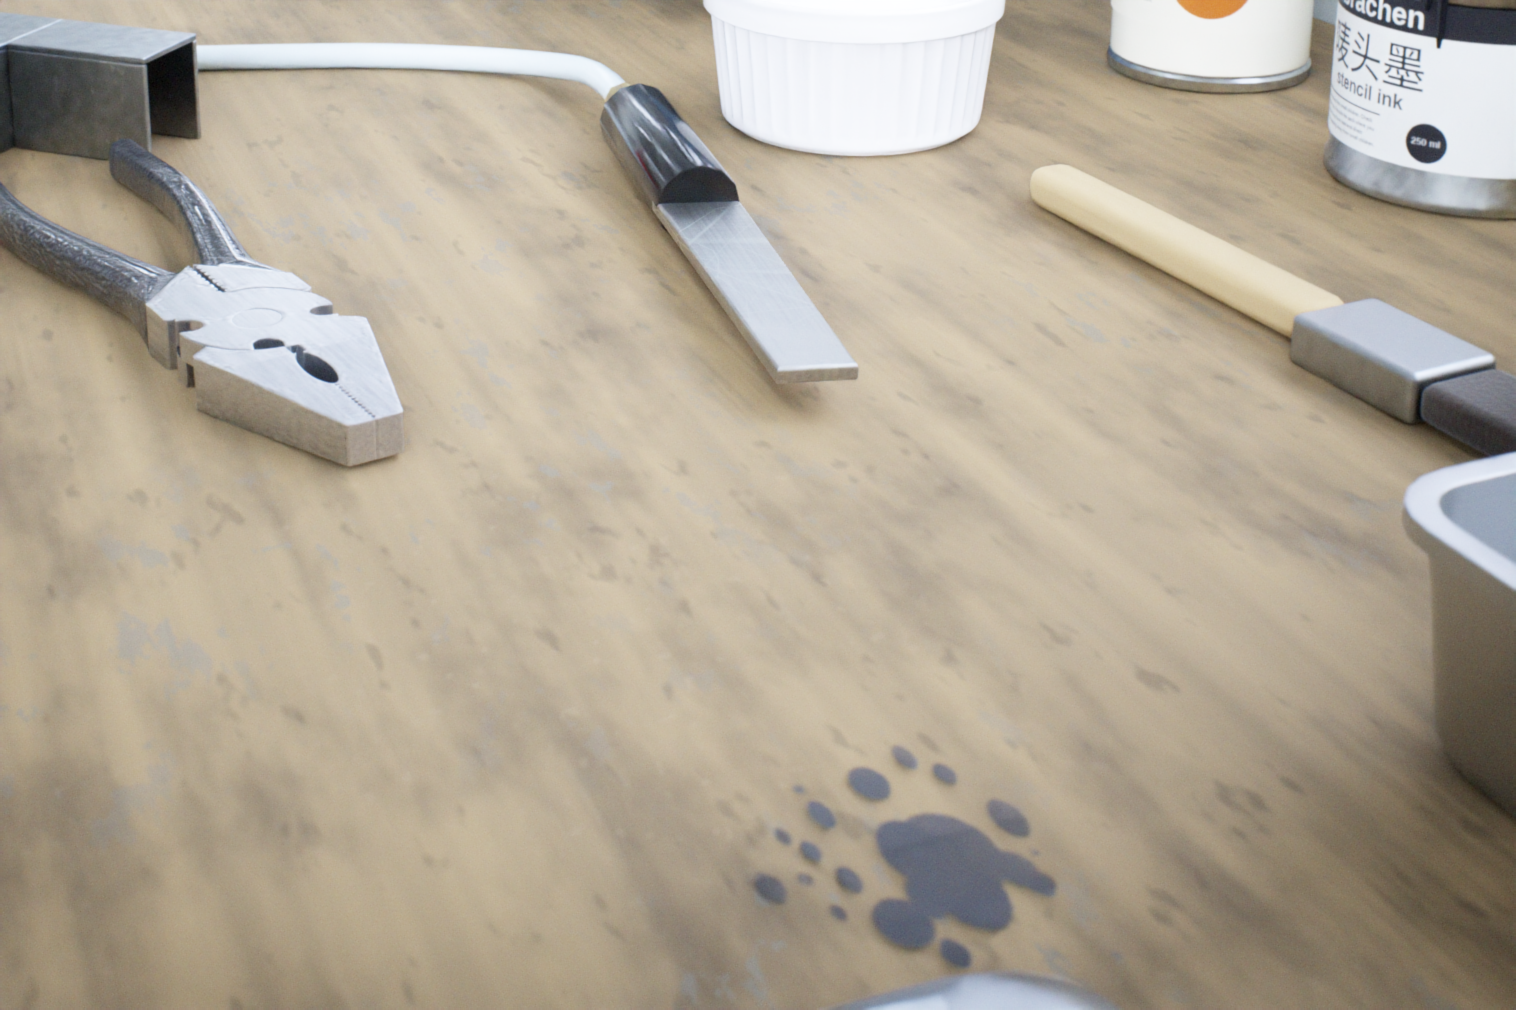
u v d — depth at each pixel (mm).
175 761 349
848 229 586
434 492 441
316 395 458
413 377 494
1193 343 513
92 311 529
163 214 595
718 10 652
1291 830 331
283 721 361
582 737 357
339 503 436
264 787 343
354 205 603
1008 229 586
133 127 632
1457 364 470
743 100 655
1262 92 706
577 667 378
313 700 367
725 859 326
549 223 590
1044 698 368
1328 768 347
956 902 315
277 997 295
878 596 402
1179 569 410
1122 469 451
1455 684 336
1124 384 491
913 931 308
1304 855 325
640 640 387
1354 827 332
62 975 298
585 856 327
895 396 485
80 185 617
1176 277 548
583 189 616
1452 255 566
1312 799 339
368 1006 294
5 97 642
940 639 387
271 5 809
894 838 330
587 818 336
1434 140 592
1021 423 472
